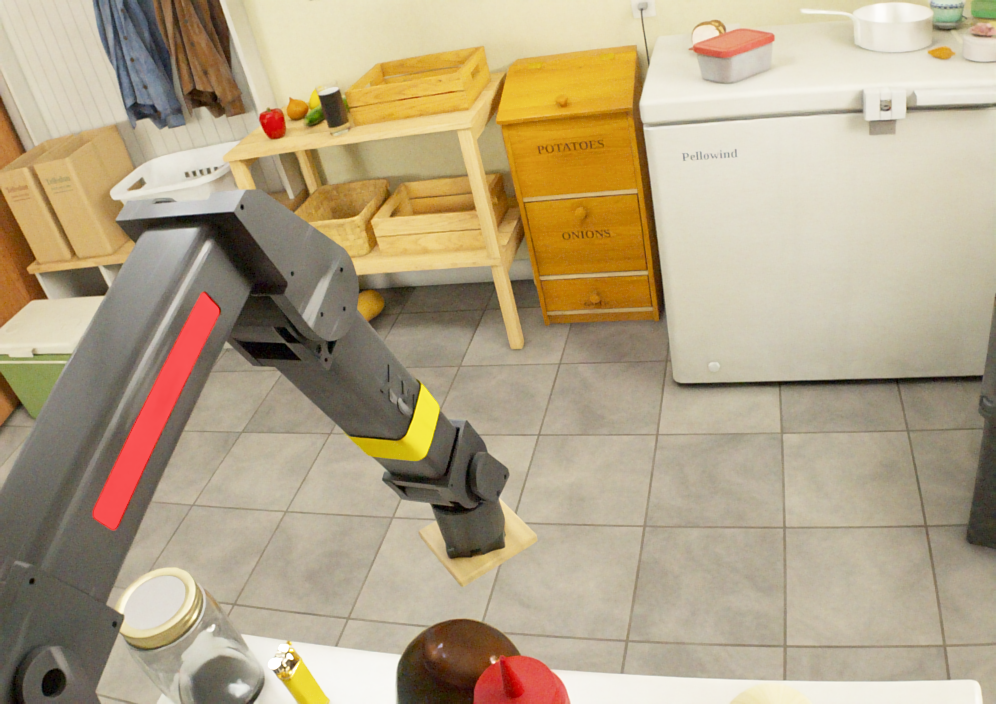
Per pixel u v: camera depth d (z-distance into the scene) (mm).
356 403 531
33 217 2854
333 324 460
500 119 2288
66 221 2826
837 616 1595
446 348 2732
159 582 619
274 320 443
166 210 398
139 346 351
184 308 372
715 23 1969
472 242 2508
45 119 3033
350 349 506
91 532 322
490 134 2685
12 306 3051
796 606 1641
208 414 2707
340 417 561
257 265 413
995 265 1828
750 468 1999
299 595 1963
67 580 310
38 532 304
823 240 1912
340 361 496
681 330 2171
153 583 619
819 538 1772
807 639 1569
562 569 1870
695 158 1868
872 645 1517
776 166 1830
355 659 678
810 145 1778
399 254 2607
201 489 2382
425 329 2858
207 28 2542
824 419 2079
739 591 1708
